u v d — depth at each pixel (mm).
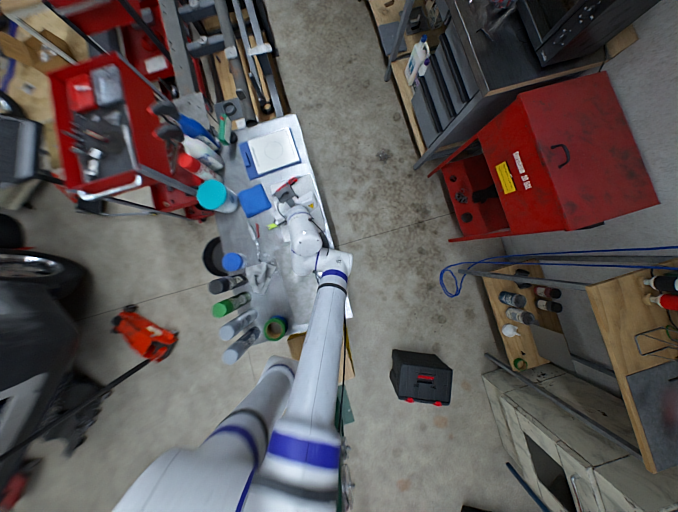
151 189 1283
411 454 1576
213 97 1815
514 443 1348
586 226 883
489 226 1496
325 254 604
